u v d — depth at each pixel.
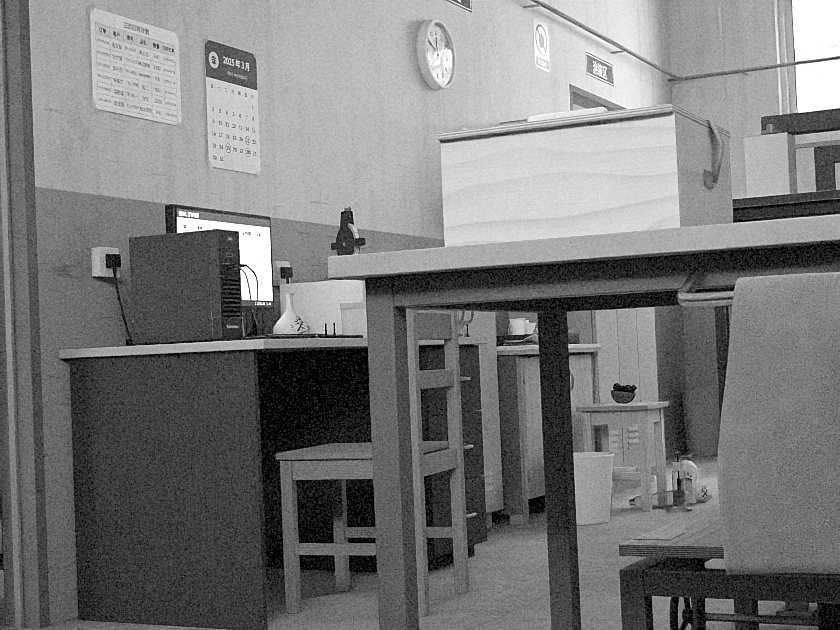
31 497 3.762
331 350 4.578
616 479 5.935
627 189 1.616
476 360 4.749
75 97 3.986
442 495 4.467
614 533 5.209
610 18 8.206
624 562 4.483
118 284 4.111
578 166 1.644
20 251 3.787
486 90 6.556
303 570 4.605
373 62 5.582
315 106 5.165
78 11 4.017
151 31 4.308
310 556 4.610
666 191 1.595
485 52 6.569
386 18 5.701
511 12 6.875
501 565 4.531
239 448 3.609
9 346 3.787
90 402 3.837
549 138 1.662
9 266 3.790
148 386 3.746
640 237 1.400
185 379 3.690
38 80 3.854
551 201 1.660
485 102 6.539
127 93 4.188
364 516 4.515
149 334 3.796
